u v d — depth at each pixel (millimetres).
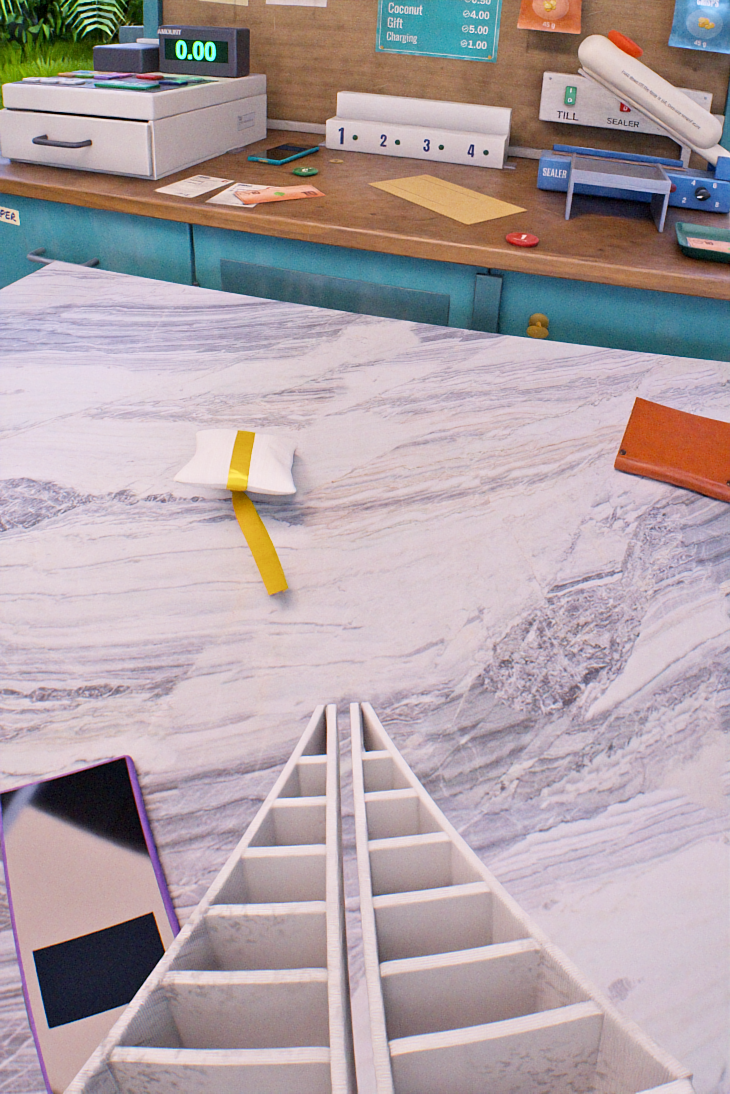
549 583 406
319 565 401
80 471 445
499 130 1247
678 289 773
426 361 680
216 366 621
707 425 546
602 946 194
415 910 63
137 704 281
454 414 591
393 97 1261
